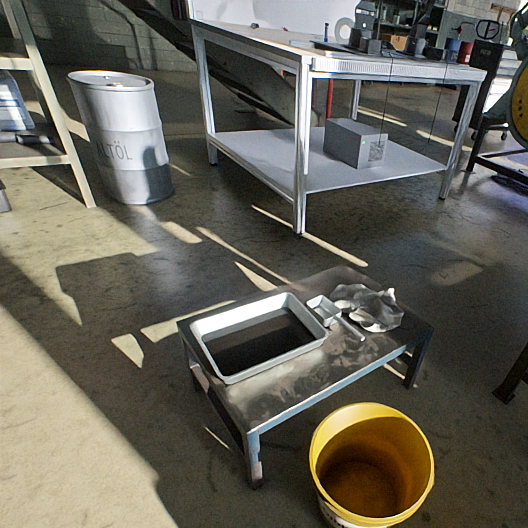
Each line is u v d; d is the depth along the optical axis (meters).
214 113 3.828
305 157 1.792
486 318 1.720
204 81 2.354
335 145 2.449
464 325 1.656
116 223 1.905
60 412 1.068
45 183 2.129
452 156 2.610
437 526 0.971
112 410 1.096
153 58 5.046
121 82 1.881
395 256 2.044
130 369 1.218
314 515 0.950
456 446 1.169
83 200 2.041
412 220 2.445
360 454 1.058
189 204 2.181
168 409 1.125
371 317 1.120
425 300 1.762
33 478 0.924
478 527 0.984
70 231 1.789
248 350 0.962
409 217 2.475
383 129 4.317
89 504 0.897
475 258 2.161
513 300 1.872
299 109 1.643
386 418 0.958
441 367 1.432
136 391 1.158
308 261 1.881
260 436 1.101
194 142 3.043
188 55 3.422
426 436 1.182
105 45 4.672
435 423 1.226
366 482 1.034
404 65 1.806
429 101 6.428
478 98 4.269
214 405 1.020
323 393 0.910
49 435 1.013
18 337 1.255
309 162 2.352
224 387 0.866
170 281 1.603
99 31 4.567
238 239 1.951
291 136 2.749
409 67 1.837
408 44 1.985
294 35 2.283
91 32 4.528
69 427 1.038
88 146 2.652
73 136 2.759
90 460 0.976
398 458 0.989
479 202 2.891
